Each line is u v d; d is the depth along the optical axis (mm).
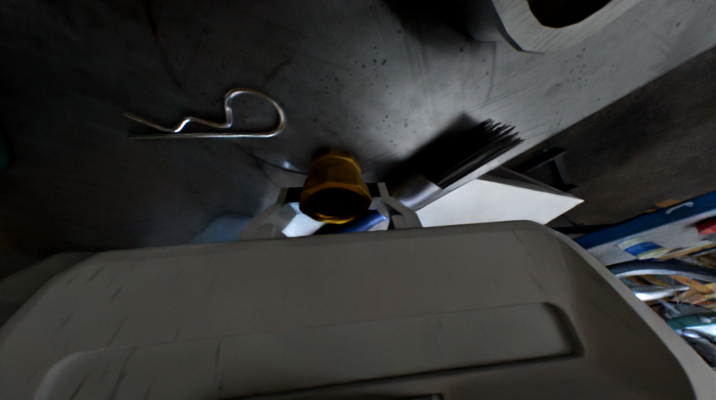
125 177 127
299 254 68
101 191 133
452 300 57
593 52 104
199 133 108
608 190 1574
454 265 65
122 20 75
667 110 1048
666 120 1099
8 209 135
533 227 77
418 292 59
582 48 102
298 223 187
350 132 122
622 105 991
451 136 133
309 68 94
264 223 88
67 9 72
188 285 60
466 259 67
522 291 59
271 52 88
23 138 103
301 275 62
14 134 101
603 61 108
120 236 170
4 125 97
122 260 66
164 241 183
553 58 104
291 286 60
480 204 287
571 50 102
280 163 133
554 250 69
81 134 104
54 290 58
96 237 168
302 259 66
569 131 1076
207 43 83
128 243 179
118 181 129
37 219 145
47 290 58
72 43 79
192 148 118
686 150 1315
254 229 84
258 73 93
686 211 645
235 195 150
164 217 159
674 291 660
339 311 55
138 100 96
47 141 105
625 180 1496
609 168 1363
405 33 89
